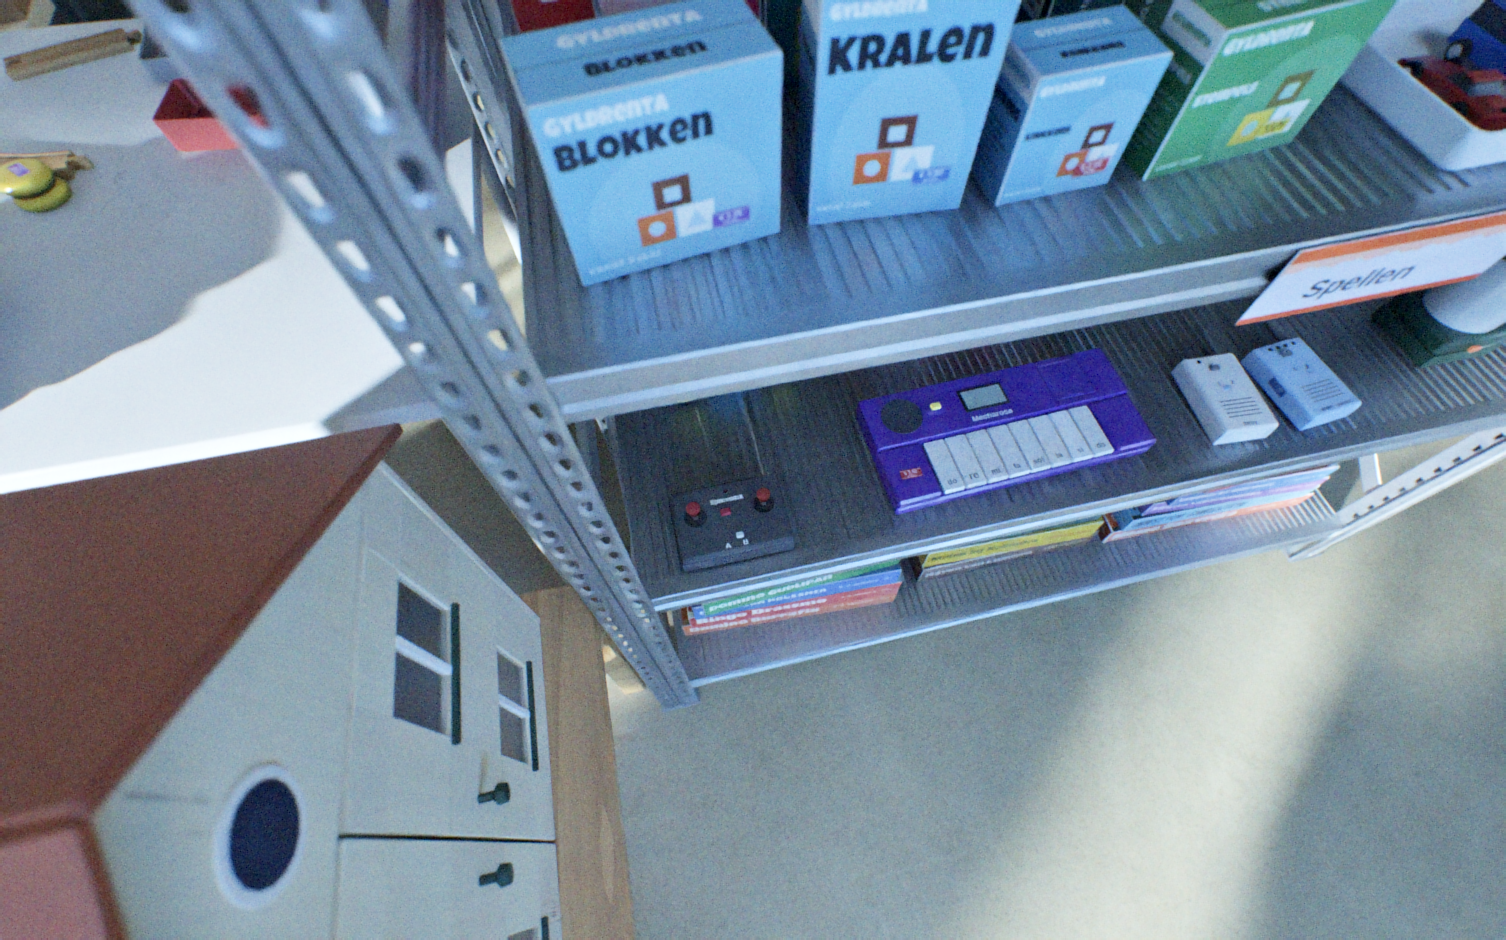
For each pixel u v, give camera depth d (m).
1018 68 0.415
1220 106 0.452
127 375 0.662
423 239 0.293
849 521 0.799
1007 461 0.801
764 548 0.755
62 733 0.243
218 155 0.827
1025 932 1.061
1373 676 1.260
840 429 0.863
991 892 1.086
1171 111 0.452
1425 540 1.396
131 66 0.914
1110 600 1.328
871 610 1.172
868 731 1.206
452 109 0.878
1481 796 1.164
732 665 1.124
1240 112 0.464
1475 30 0.535
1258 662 1.270
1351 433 0.864
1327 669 1.265
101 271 0.730
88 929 0.213
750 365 0.438
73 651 0.288
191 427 0.633
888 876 1.096
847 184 0.441
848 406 0.883
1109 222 0.469
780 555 0.778
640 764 1.177
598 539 0.580
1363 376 0.908
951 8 0.357
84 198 0.786
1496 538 1.399
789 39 0.510
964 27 0.366
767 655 1.132
